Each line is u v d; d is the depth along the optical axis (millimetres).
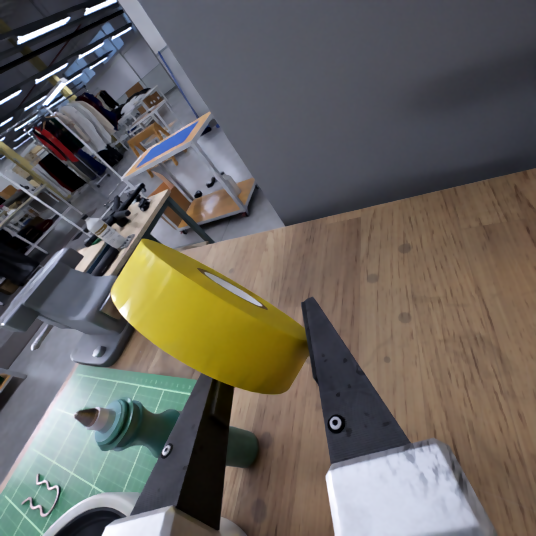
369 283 253
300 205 457
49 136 3882
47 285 394
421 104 295
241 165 2973
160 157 1889
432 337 198
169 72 4208
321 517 169
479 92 275
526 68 252
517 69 254
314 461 189
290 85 308
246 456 201
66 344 2511
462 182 358
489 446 151
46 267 427
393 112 308
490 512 137
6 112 18687
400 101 297
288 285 304
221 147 3762
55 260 425
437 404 174
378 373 202
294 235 353
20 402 2291
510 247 208
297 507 179
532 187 228
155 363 340
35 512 289
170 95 13588
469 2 226
